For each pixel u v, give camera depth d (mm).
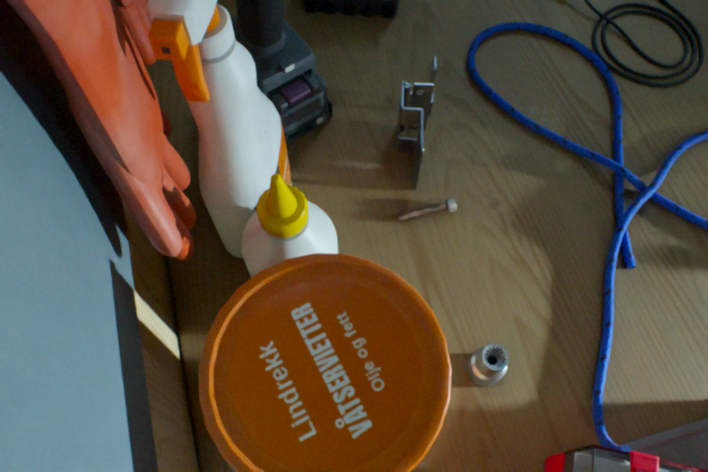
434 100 630
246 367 303
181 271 545
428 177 590
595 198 582
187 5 298
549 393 502
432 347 309
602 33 668
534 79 643
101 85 259
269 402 296
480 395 500
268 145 458
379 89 636
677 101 633
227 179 440
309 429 290
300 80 561
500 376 485
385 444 288
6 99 241
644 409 497
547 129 605
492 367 467
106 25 268
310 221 406
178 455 427
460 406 496
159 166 345
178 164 410
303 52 551
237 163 431
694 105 631
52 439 207
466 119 620
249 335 310
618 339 522
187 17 298
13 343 197
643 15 684
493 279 545
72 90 255
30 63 280
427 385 300
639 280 546
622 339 522
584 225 569
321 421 292
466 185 586
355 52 657
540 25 665
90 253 299
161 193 351
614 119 615
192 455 470
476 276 546
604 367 503
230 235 502
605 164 583
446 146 606
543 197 582
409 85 549
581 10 687
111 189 370
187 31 305
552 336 523
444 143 607
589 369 511
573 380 506
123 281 345
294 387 299
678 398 501
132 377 317
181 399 480
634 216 574
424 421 293
